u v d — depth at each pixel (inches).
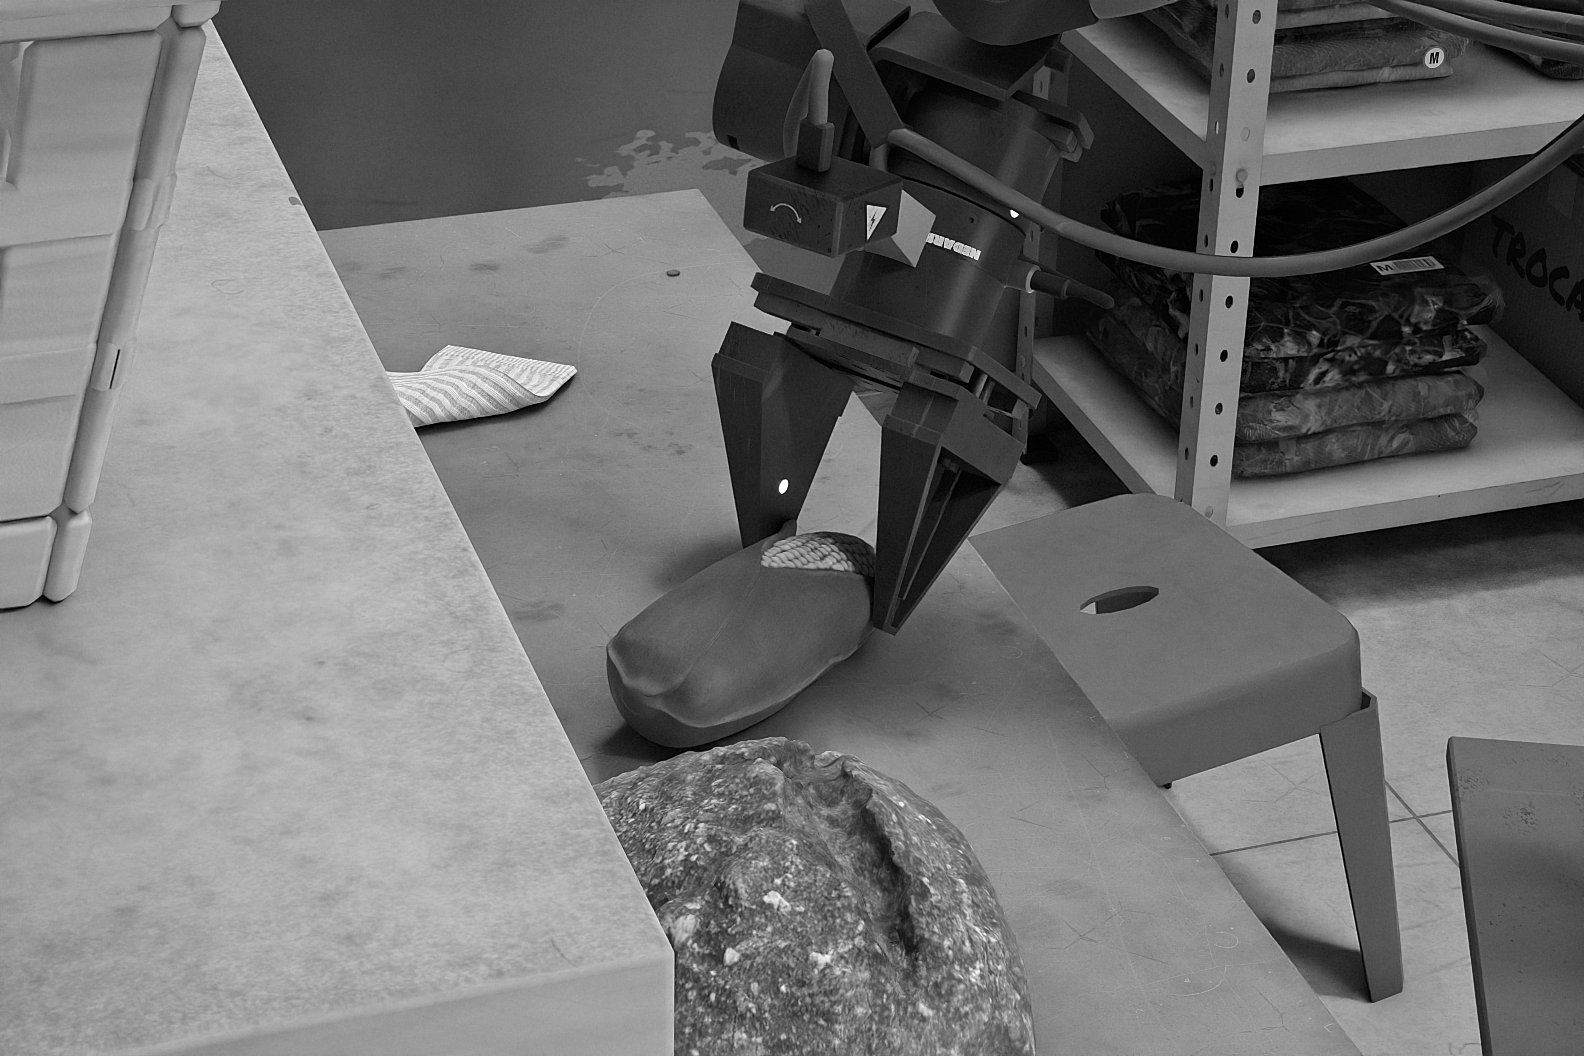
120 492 15.36
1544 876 50.40
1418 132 106.57
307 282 17.46
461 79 112.75
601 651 50.39
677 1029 38.72
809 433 50.28
